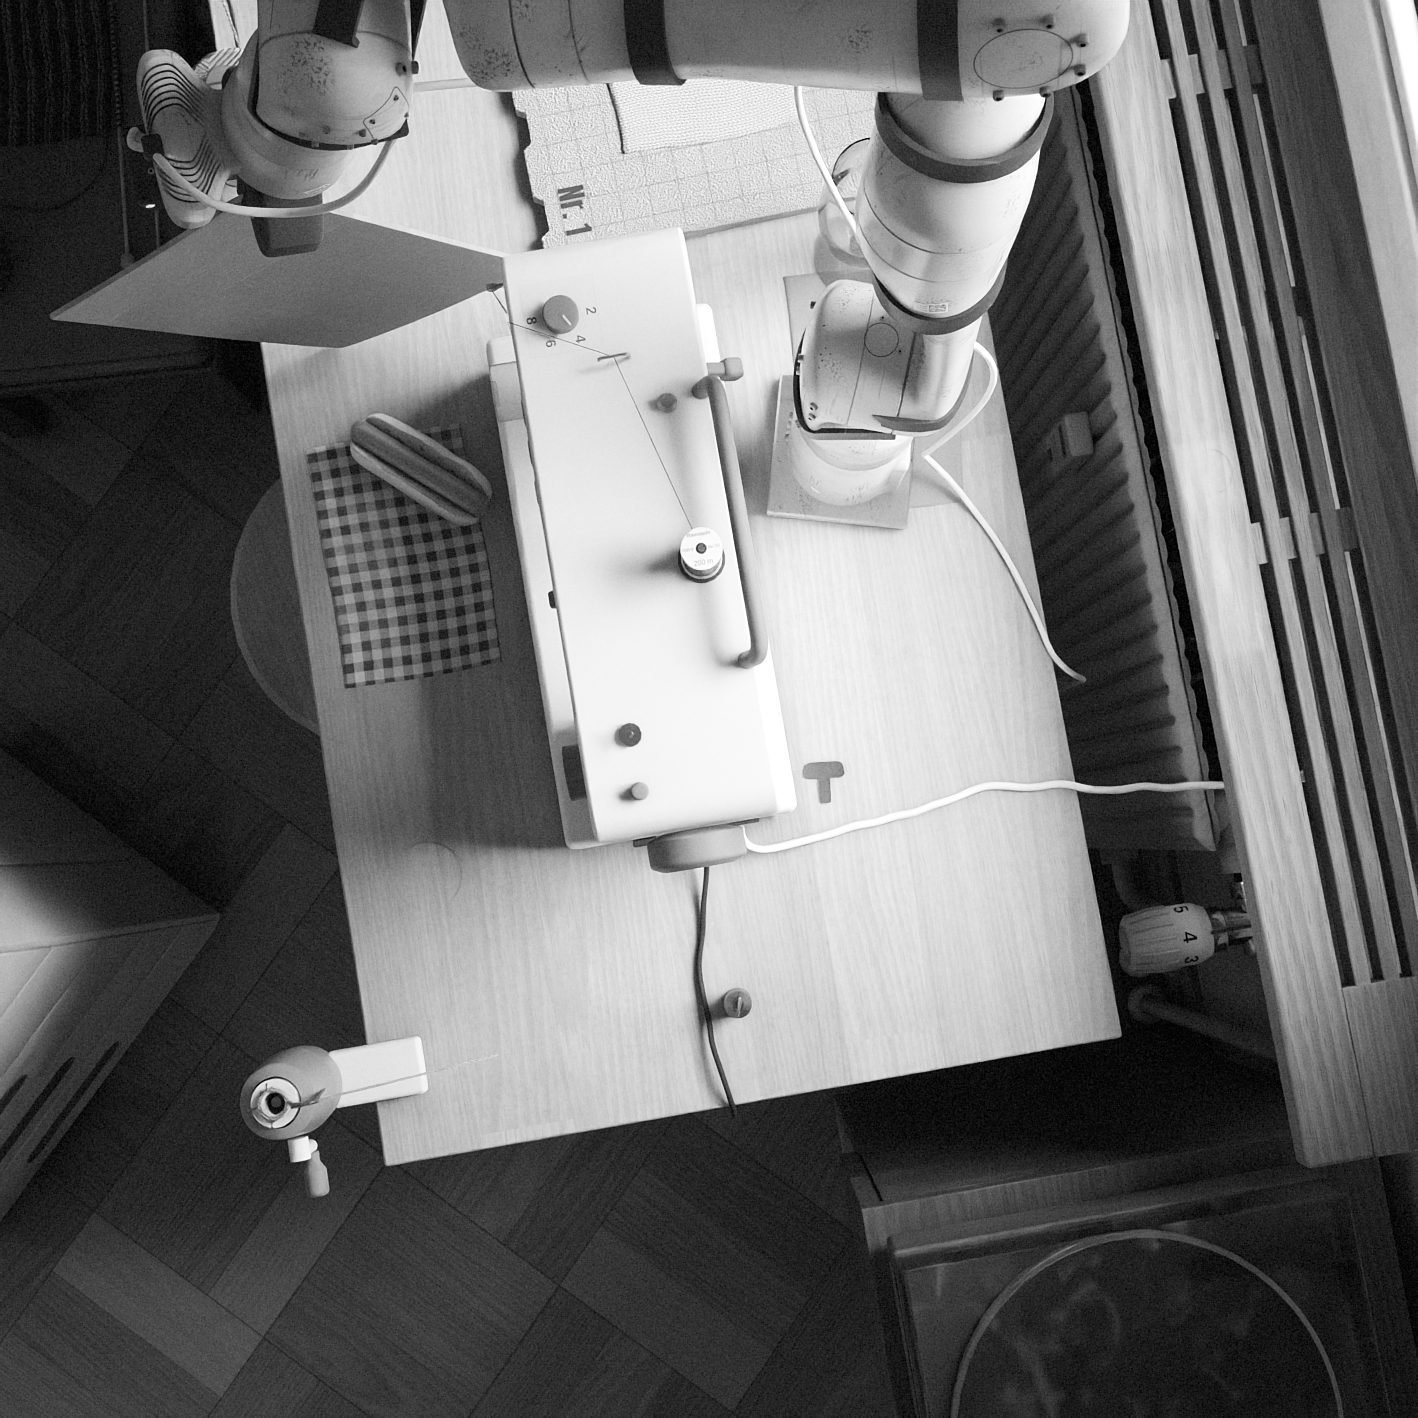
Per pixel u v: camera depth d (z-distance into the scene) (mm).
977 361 1513
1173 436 1345
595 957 1473
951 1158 1619
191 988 2203
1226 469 1343
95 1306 2172
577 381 1215
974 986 1470
